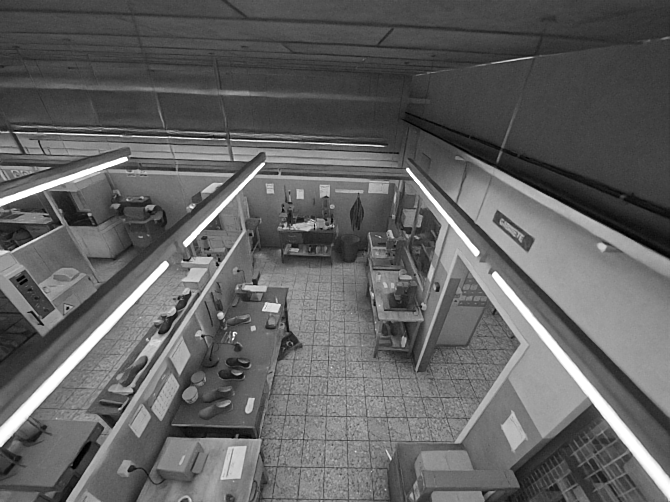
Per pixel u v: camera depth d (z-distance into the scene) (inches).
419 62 90.39
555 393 54.88
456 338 155.03
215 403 88.07
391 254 187.04
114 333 156.00
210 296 115.20
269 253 237.07
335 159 199.61
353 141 176.91
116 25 48.75
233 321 120.87
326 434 115.40
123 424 66.71
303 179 209.12
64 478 57.59
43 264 142.97
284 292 142.67
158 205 207.67
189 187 212.57
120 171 205.20
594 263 47.65
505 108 74.73
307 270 217.67
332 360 147.04
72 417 116.25
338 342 157.61
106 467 62.58
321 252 227.21
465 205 96.19
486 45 52.33
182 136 174.14
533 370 61.16
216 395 91.81
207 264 130.05
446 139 111.22
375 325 159.69
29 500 55.67
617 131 44.30
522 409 64.12
